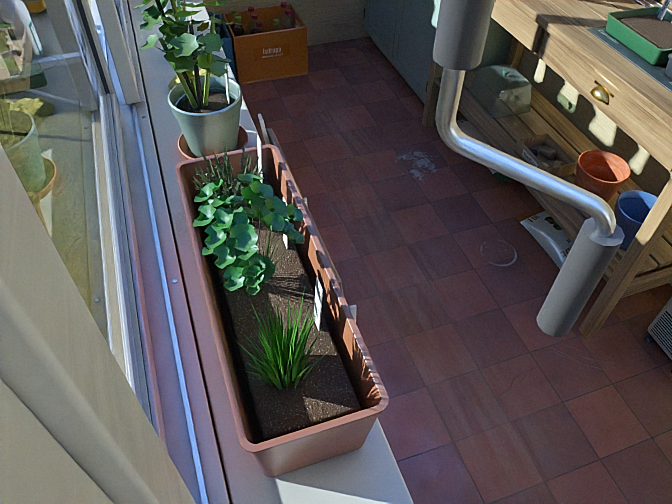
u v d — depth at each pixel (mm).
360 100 2912
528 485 1581
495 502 1547
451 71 288
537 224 2228
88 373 152
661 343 1859
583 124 2347
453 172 2526
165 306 789
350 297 2032
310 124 2758
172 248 865
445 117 309
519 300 2036
